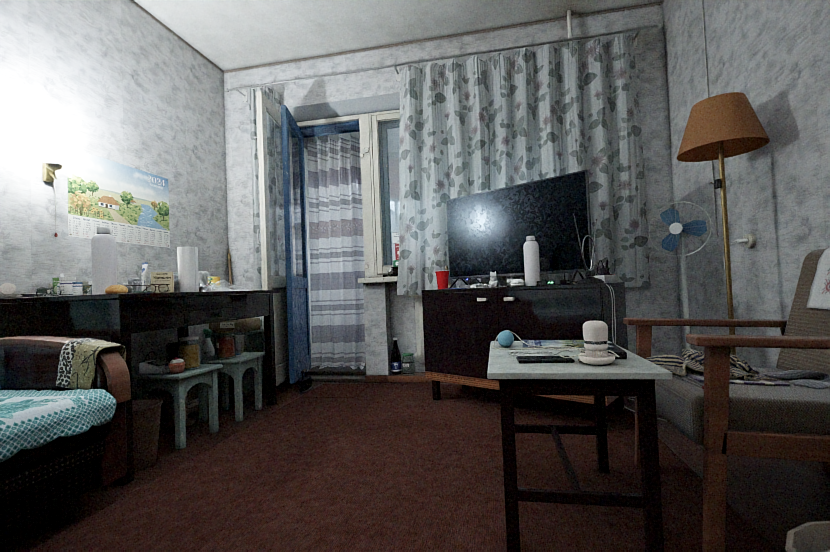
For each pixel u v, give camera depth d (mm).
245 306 2460
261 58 3419
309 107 3445
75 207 2257
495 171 3011
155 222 2786
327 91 3392
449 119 3056
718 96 1782
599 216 2863
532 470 1597
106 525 1330
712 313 2427
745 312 2102
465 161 3005
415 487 1499
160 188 2841
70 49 2270
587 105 2898
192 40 3142
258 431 2185
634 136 2812
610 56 2868
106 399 1371
